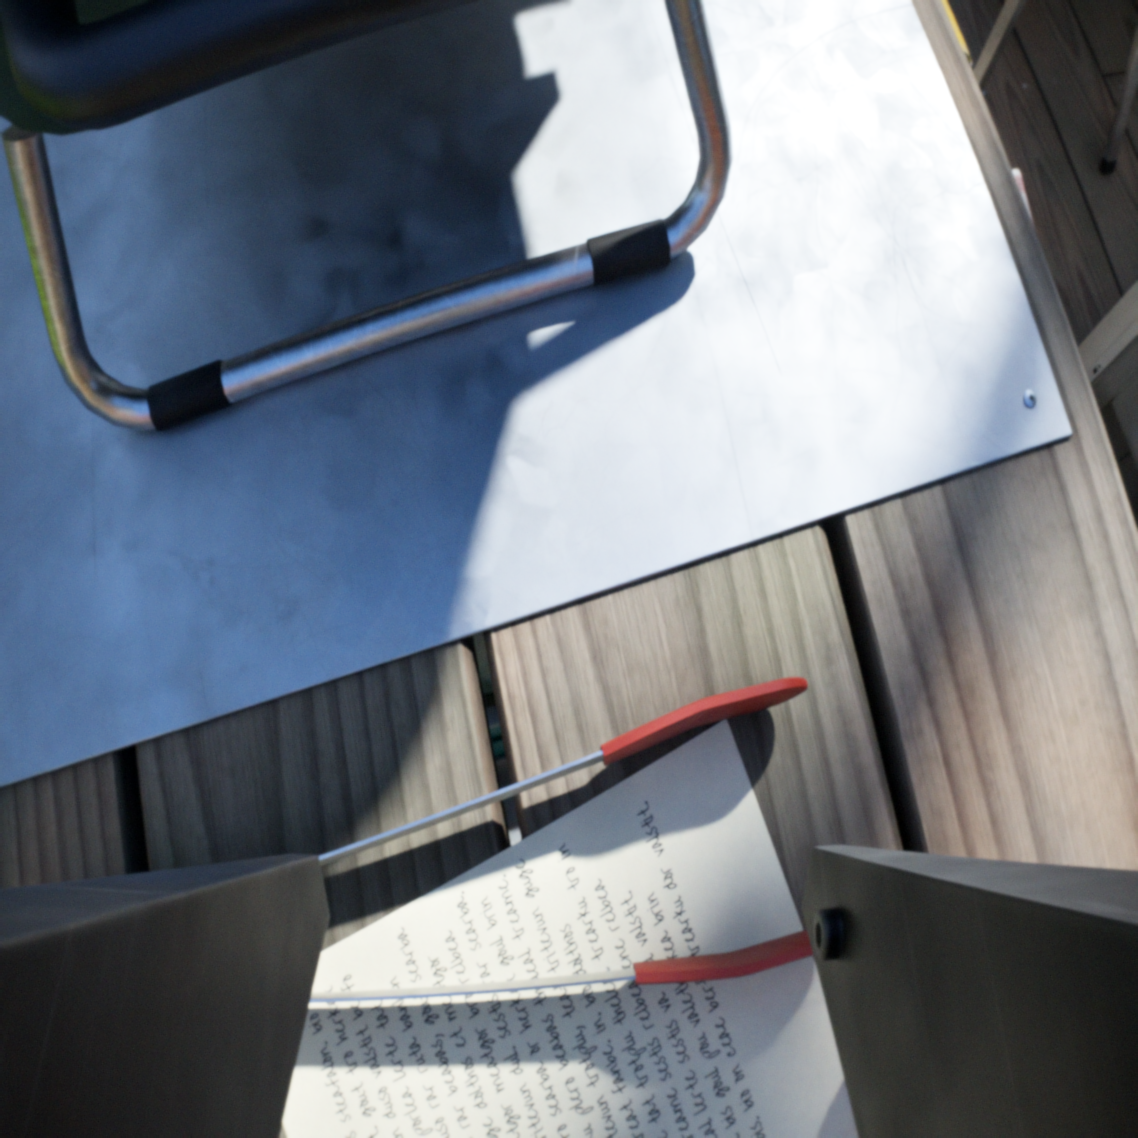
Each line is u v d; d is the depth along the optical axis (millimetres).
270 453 295
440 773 275
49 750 272
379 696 280
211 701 276
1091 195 1290
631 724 279
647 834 271
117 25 138
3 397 299
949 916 82
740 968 234
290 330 305
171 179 320
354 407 299
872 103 331
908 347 307
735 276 312
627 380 302
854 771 276
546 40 334
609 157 322
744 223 317
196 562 286
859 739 279
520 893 267
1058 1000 61
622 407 300
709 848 271
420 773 275
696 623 286
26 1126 53
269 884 108
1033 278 317
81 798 270
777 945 244
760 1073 256
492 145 323
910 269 314
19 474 293
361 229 314
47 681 277
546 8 338
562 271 298
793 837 272
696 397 301
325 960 261
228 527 289
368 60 332
